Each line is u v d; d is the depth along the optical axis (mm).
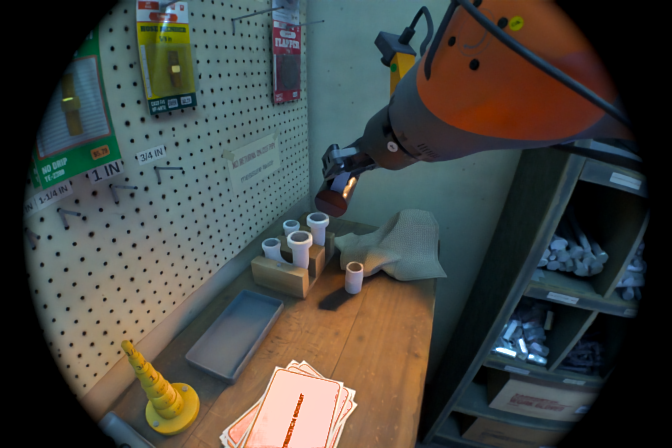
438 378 1167
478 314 816
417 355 524
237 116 557
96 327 354
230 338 541
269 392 448
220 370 479
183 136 443
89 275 337
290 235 620
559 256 581
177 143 437
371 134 306
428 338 558
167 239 457
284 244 710
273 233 847
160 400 363
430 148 246
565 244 584
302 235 633
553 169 494
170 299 487
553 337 697
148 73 340
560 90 137
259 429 394
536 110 156
